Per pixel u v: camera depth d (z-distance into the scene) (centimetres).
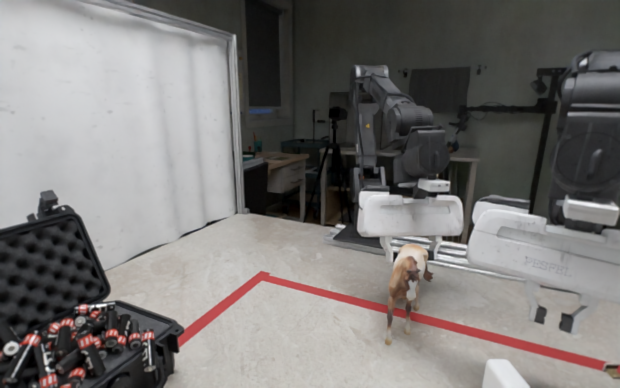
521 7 272.3
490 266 39.9
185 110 92.2
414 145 54.5
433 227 60.2
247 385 44.3
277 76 359.5
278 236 95.8
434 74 300.9
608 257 34.4
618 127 29.2
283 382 44.8
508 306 62.2
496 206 41.2
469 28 290.9
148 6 199.4
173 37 86.0
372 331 55.1
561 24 264.2
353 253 84.7
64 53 63.3
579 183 30.5
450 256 81.1
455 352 50.4
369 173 304.9
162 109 85.1
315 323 57.1
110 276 72.9
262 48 328.5
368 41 329.1
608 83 34.1
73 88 65.3
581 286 35.2
